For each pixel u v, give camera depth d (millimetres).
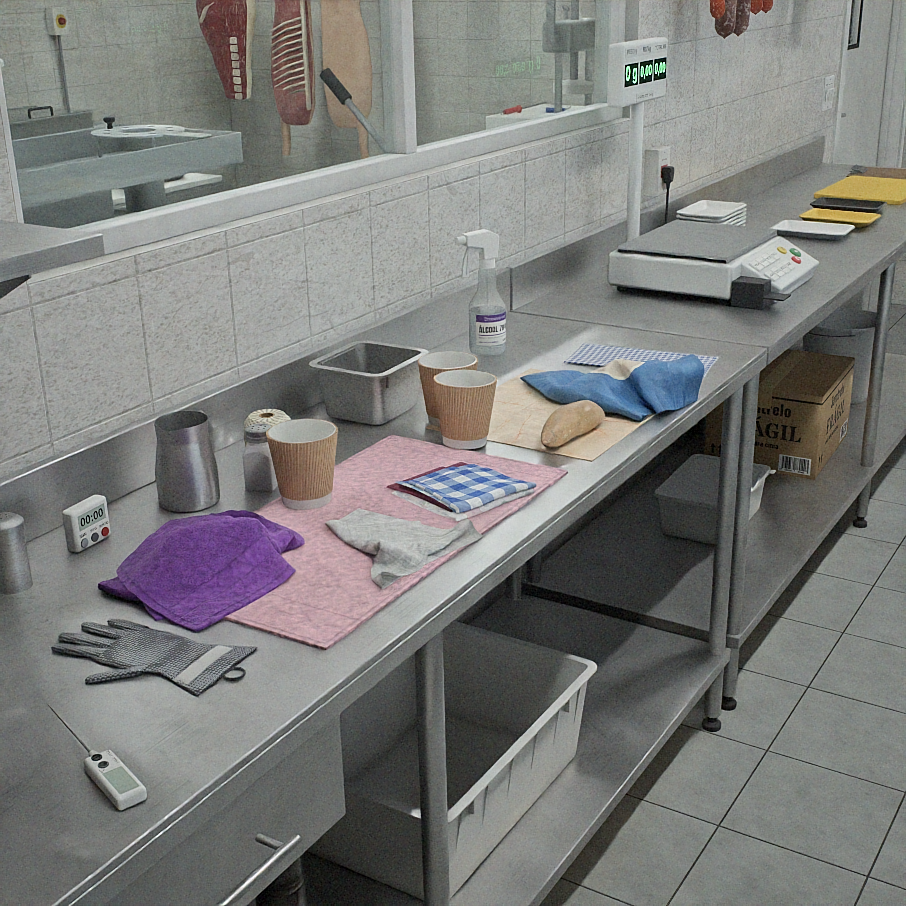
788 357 3934
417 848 2016
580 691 2339
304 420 1863
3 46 6527
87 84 7039
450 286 2631
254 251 2080
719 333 2646
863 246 3391
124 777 1216
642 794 2641
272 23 7666
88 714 1348
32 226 1503
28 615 1556
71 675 1423
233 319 2067
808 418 3625
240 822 1300
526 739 2148
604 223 3223
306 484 1805
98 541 1746
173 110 7635
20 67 6640
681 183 3618
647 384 2189
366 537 1732
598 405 2175
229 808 1279
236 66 7183
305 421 1863
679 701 2607
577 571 3165
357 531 1747
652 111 3353
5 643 1493
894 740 2804
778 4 4048
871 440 3730
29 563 1692
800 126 4477
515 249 2843
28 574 1620
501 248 2787
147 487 1929
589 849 2482
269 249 2111
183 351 1978
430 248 2539
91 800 1210
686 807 2598
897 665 3096
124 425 1898
